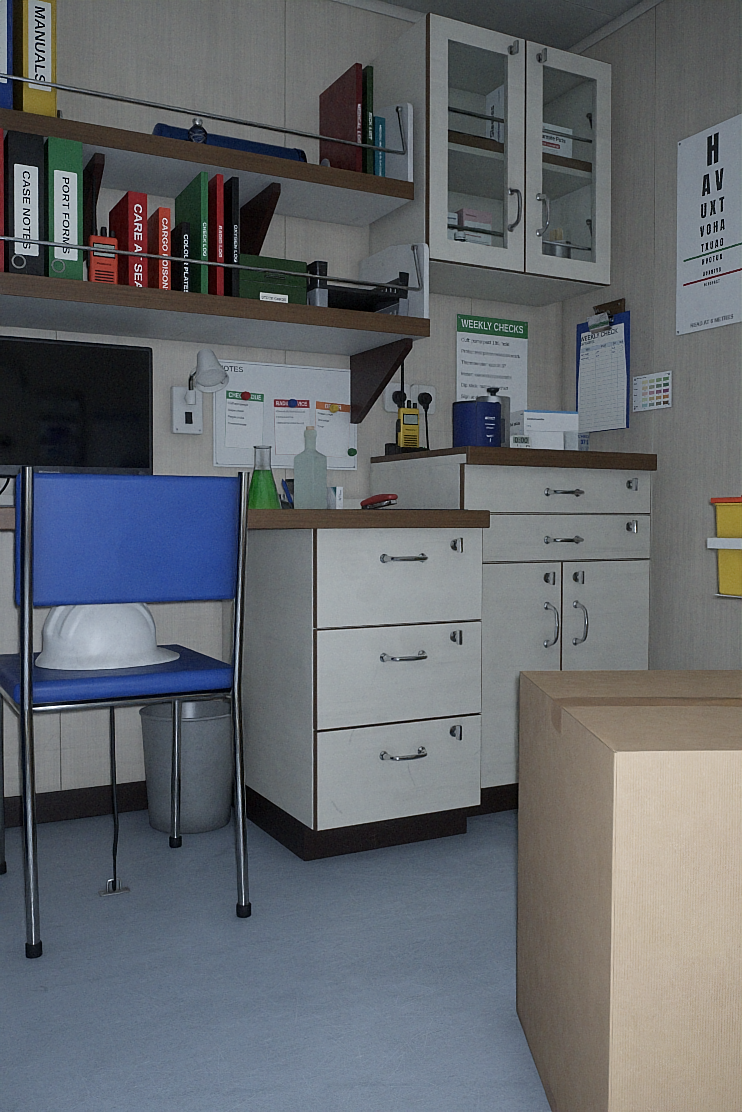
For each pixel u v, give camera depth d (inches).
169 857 84.80
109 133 84.07
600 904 39.23
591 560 101.05
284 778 87.51
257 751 93.29
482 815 97.09
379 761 84.22
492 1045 54.37
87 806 96.00
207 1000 59.46
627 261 110.74
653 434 107.67
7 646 92.28
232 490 71.19
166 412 98.57
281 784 88.16
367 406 104.82
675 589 105.18
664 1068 37.83
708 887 37.56
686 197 102.43
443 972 63.26
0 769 79.71
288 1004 59.01
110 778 97.24
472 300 114.98
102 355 89.16
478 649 88.56
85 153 85.73
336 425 107.08
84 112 93.75
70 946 66.91
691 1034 37.79
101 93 83.68
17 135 78.66
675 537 105.05
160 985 61.36
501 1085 50.47
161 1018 57.26
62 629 72.56
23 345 85.94
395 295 94.56
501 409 98.91
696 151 101.06
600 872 39.26
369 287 105.64
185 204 90.73
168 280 86.01
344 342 99.54
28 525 64.04
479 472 93.31
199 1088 50.14
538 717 51.81
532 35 115.50
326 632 81.45
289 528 78.46
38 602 66.01
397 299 95.24
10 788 92.84
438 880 79.53
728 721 42.89
